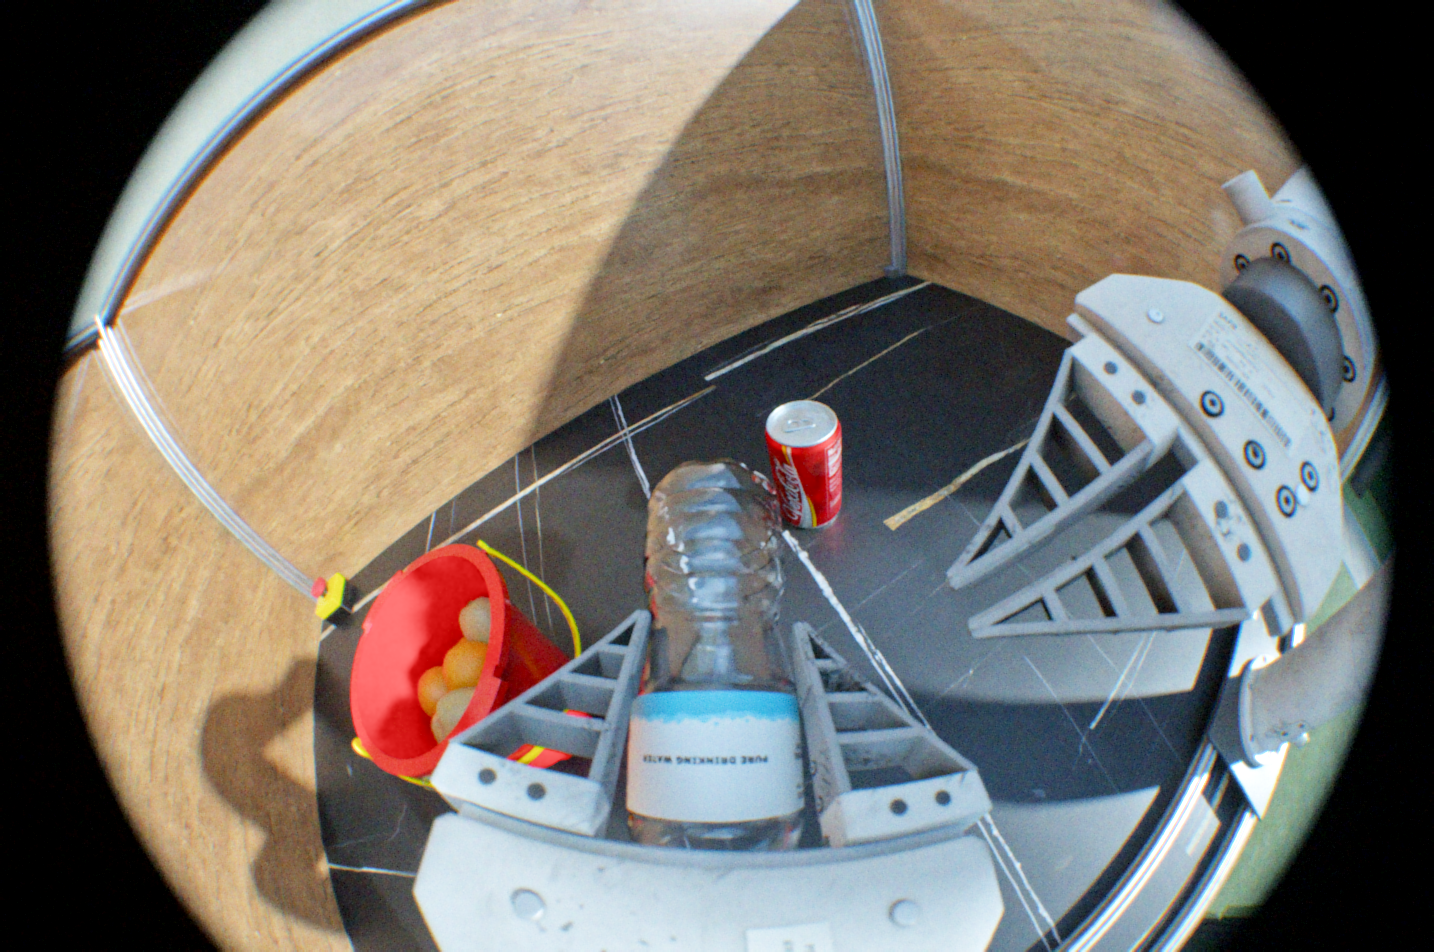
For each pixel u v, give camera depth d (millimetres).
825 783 78
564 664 289
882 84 426
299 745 274
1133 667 199
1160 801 107
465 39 164
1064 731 199
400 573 253
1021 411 428
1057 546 303
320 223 227
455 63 187
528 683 222
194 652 144
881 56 376
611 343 603
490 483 592
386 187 262
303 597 455
